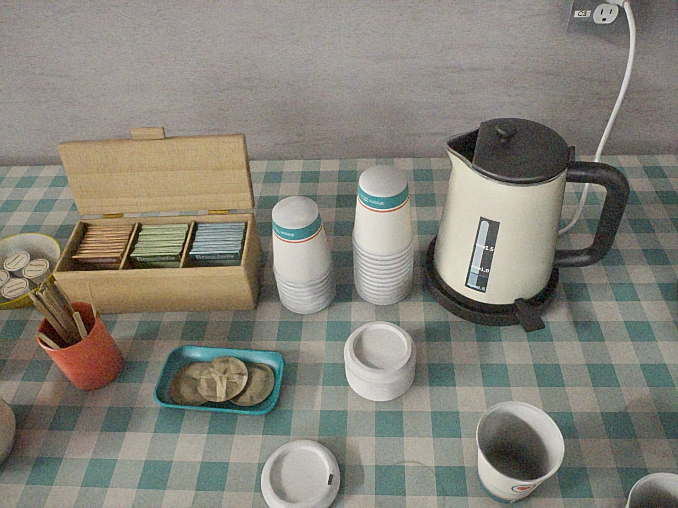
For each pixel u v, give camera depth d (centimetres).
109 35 88.5
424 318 72.3
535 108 95.3
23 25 87.7
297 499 56.0
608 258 77.8
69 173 73.4
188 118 99.6
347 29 86.5
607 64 88.8
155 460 60.7
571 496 55.8
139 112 99.0
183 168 72.8
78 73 93.7
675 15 82.5
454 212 65.5
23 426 64.3
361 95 94.9
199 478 59.1
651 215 83.4
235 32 87.5
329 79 92.9
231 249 72.1
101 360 64.9
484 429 54.0
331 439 61.4
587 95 93.0
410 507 55.9
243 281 70.3
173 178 73.5
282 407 64.4
